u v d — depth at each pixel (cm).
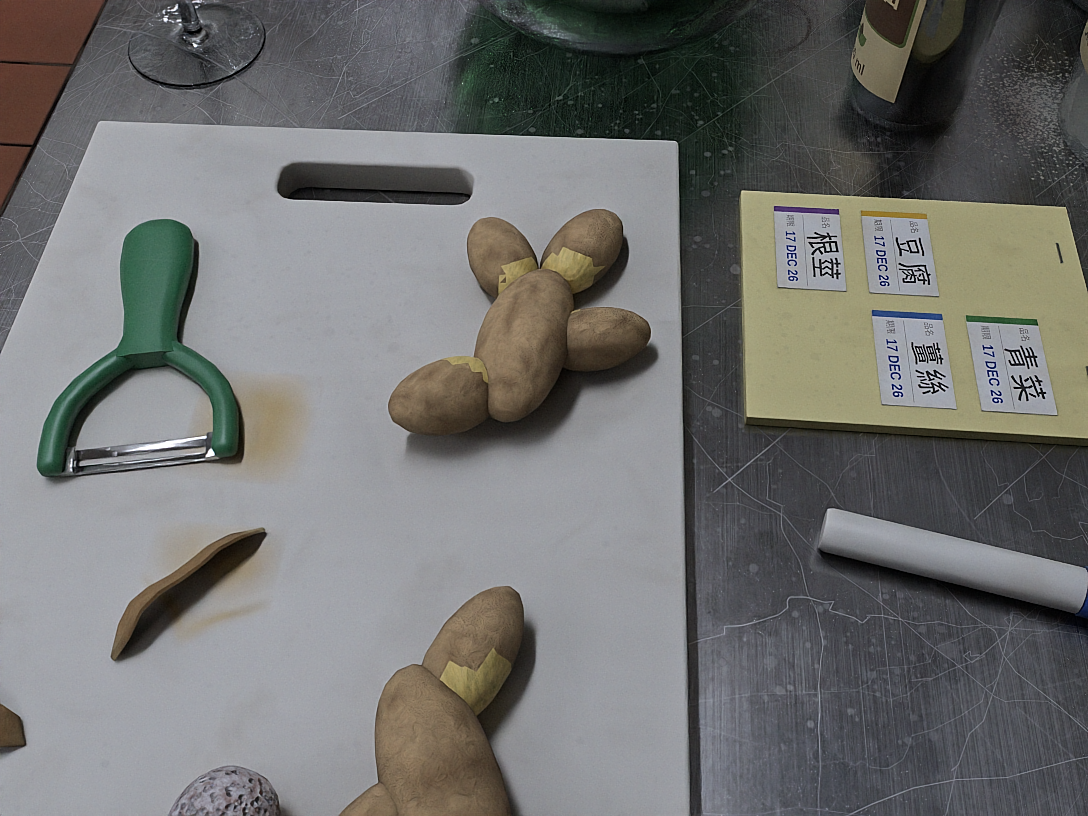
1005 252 50.3
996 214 51.6
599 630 38.7
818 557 42.2
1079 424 44.9
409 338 46.1
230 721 36.9
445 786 32.6
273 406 44.2
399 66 58.8
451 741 33.5
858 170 54.2
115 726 36.8
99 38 60.2
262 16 61.3
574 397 44.3
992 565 40.1
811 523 43.1
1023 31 60.2
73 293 47.6
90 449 42.9
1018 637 40.4
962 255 50.2
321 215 50.1
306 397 44.4
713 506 43.5
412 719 33.9
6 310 49.4
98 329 46.4
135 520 41.3
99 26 60.8
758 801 37.1
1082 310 48.3
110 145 52.8
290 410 44.0
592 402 44.2
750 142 55.4
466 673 35.3
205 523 41.2
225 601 39.4
